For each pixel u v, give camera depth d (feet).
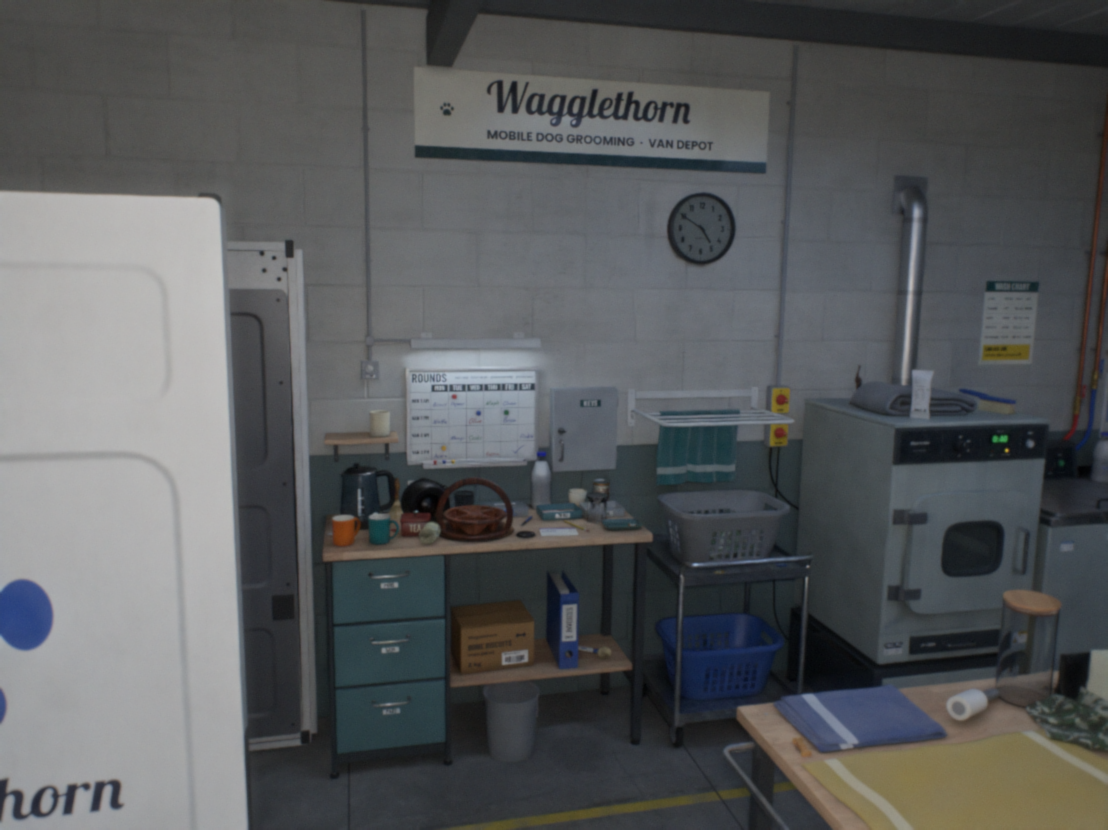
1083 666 6.787
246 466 10.442
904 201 12.731
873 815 5.268
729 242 12.197
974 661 11.437
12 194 4.076
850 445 11.552
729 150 12.069
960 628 11.273
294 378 10.449
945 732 6.202
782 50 12.076
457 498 11.588
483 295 11.605
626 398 12.302
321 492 11.489
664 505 11.515
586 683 12.822
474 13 8.790
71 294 4.209
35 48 9.967
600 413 11.972
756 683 11.629
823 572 12.290
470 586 12.172
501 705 10.741
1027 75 13.040
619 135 11.673
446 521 11.277
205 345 4.362
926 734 6.165
